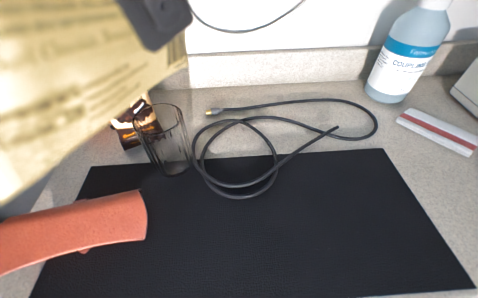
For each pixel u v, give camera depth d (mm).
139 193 285
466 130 425
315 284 257
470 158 381
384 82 448
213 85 524
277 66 501
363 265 269
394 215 311
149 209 320
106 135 425
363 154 384
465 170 364
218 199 330
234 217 311
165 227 302
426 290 253
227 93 511
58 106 76
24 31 62
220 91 516
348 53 491
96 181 352
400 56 406
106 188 344
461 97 464
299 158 380
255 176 356
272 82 530
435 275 262
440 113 459
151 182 350
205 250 282
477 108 435
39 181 770
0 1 57
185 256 278
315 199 328
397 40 399
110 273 266
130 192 288
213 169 366
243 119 441
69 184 353
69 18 75
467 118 448
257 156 383
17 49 61
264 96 502
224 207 321
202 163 366
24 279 266
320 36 479
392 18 464
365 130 428
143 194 336
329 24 462
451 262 272
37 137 73
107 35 90
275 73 513
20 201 851
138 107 346
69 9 75
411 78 428
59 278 263
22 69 63
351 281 258
